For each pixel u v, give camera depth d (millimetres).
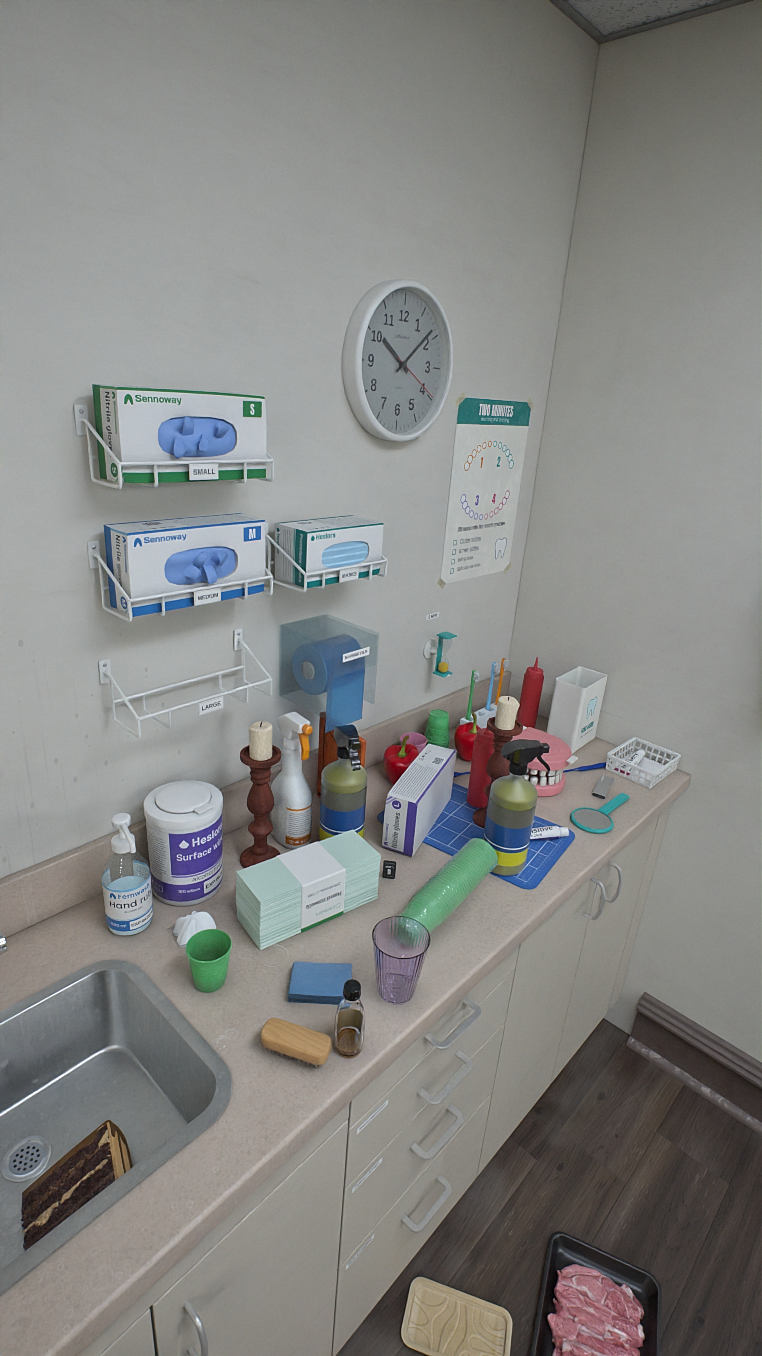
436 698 1798
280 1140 815
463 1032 1094
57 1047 1005
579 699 1716
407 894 1232
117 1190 749
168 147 912
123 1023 1054
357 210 1158
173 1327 810
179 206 945
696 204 1422
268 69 976
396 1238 1270
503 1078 1444
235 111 961
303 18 990
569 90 1450
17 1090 974
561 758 1546
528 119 1388
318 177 1086
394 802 1303
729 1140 1759
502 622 1925
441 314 1326
